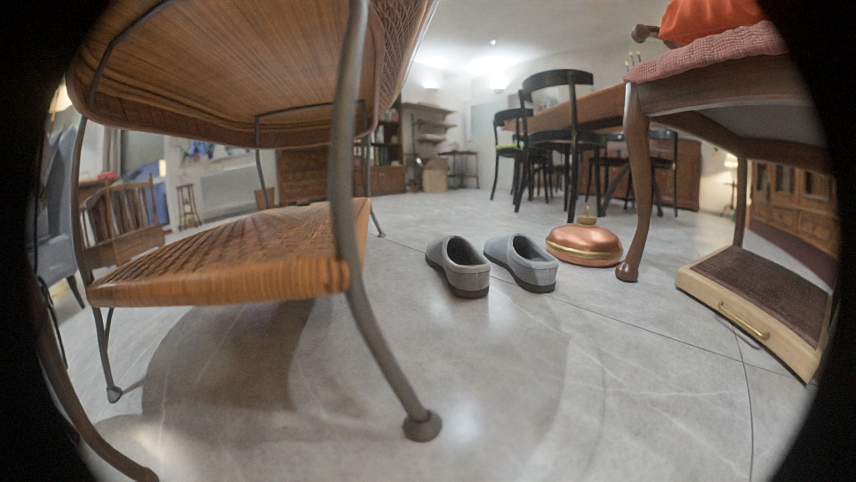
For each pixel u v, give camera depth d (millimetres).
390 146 3747
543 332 283
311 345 271
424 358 254
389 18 175
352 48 115
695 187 1706
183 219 2046
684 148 1703
